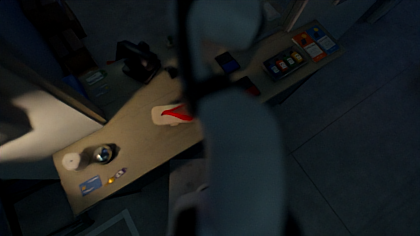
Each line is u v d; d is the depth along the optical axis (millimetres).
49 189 1588
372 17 2478
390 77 2265
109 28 2196
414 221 1719
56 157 826
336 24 1612
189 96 258
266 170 218
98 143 860
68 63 1823
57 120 668
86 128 816
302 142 1899
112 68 995
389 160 1905
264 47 1117
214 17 314
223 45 366
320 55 1111
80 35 2083
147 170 837
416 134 2030
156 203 1616
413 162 1917
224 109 244
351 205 1729
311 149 1882
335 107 2065
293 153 1854
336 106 2070
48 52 1744
